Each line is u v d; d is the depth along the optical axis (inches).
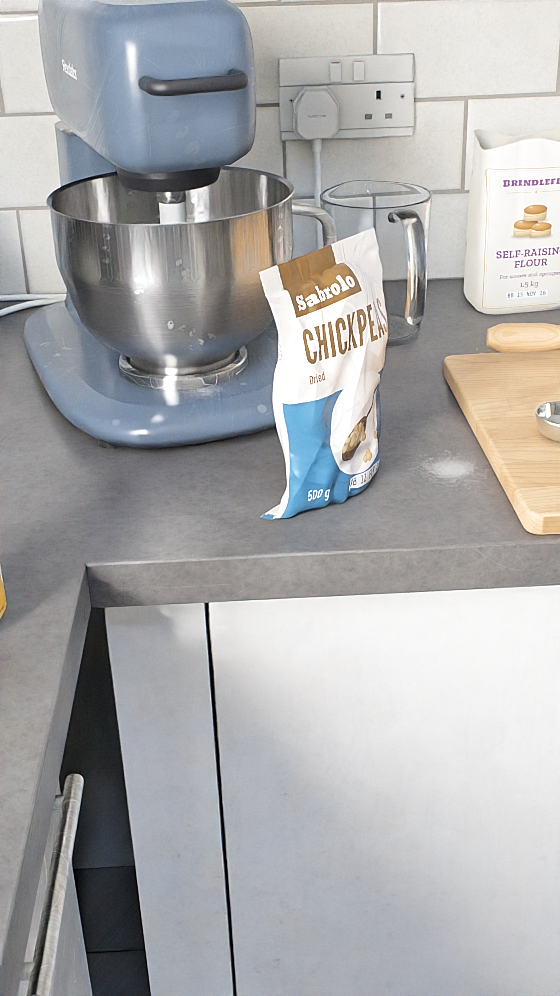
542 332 41.75
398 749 38.18
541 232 48.34
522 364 42.89
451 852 40.41
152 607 35.18
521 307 49.74
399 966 42.93
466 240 50.26
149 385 39.90
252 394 39.30
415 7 48.75
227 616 35.45
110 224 35.57
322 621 35.70
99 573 32.71
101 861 70.49
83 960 39.03
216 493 36.08
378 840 39.99
